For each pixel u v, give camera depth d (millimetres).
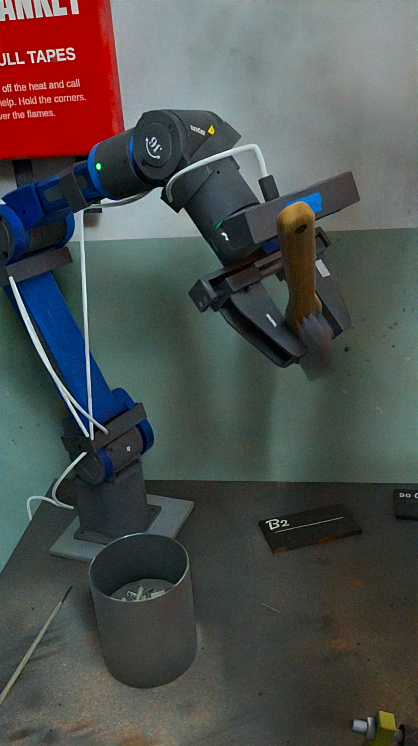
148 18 749
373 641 697
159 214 844
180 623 651
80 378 805
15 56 747
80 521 875
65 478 1019
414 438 935
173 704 646
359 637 703
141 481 849
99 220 857
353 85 752
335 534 843
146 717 635
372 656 680
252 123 783
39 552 865
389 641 696
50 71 749
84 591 795
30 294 785
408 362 887
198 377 937
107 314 913
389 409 921
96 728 628
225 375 931
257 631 720
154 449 999
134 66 772
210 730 618
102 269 886
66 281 900
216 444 982
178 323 905
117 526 848
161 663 653
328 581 781
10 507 1084
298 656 687
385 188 795
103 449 790
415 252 824
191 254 861
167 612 632
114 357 941
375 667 668
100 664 696
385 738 474
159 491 969
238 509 917
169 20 747
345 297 860
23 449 1030
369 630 711
